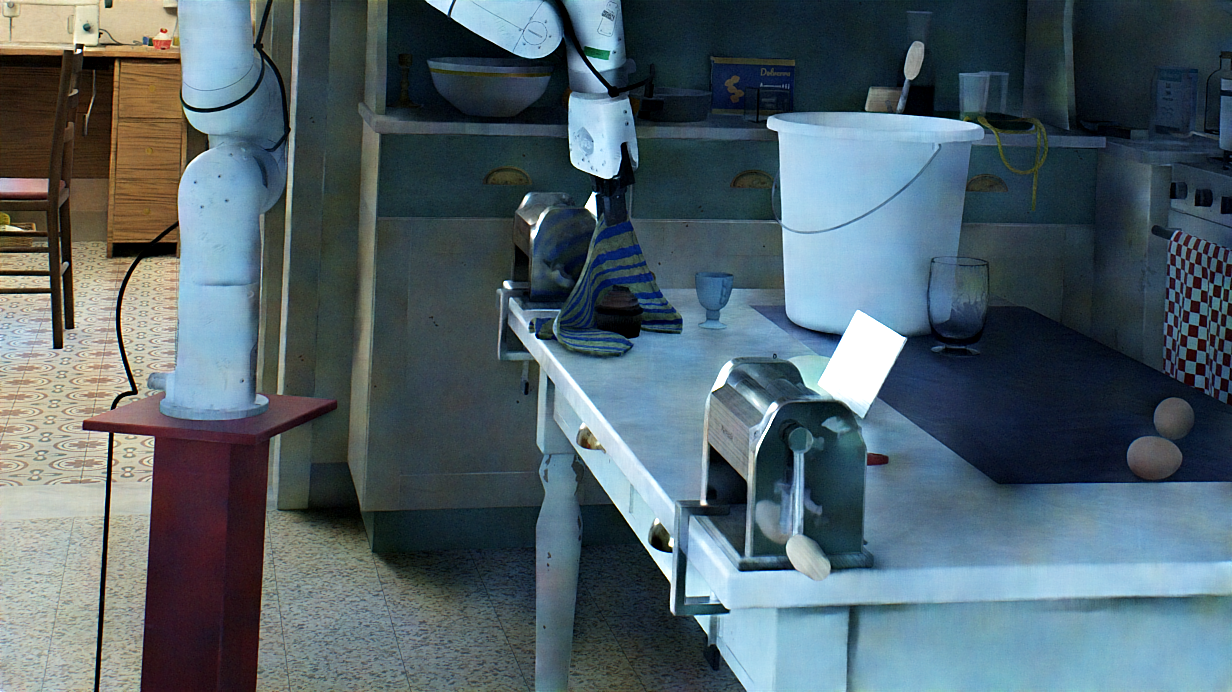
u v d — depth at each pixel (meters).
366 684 4.102
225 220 2.803
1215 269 4.765
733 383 2.133
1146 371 2.966
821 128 3.076
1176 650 2.141
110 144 9.208
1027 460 2.425
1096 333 5.428
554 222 3.221
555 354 2.903
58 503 5.256
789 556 1.926
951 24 5.607
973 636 2.090
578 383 2.727
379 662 4.221
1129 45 5.745
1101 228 5.418
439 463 4.892
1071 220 5.230
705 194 5.009
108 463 2.901
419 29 5.279
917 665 2.078
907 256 3.097
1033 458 2.436
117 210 8.831
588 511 5.041
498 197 4.894
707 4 5.449
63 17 9.207
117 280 8.333
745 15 5.474
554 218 3.221
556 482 3.314
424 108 5.170
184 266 2.822
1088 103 5.723
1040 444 2.505
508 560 4.904
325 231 5.258
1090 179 5.238
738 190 5.028
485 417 4.913
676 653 4.332
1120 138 5.448
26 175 9.134
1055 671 2.112
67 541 4.951
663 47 5.426
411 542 4.946
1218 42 5.806
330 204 5.259
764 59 5.379
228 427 2.762
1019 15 5.651
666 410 2.597
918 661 2.078
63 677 4.103
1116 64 5.738
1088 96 5.723
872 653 2.066
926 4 5.589
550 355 2.903
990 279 5.194
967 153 3.163
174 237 8.887
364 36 5.264
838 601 1.981
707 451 2.131
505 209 4.899
